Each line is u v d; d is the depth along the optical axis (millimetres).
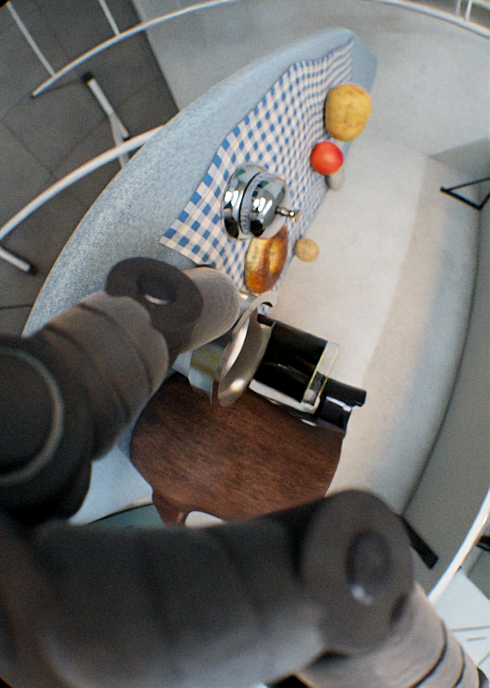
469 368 460
